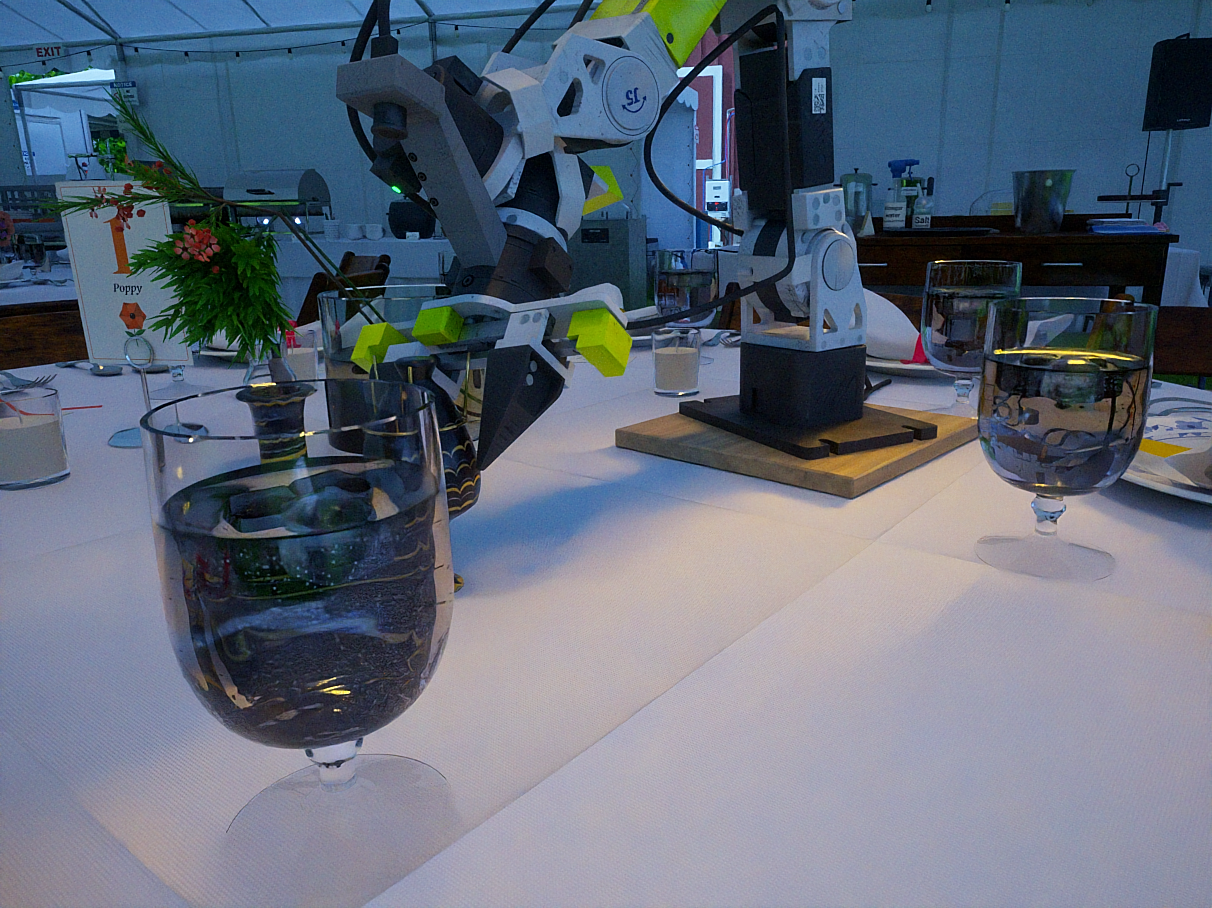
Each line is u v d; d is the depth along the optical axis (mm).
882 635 406
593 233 5595
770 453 650
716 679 371
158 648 406
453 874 265
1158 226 3361
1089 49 6146
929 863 266
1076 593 446
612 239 5578
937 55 6388
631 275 5652
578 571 483
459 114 466
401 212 6180
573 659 389
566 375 472
